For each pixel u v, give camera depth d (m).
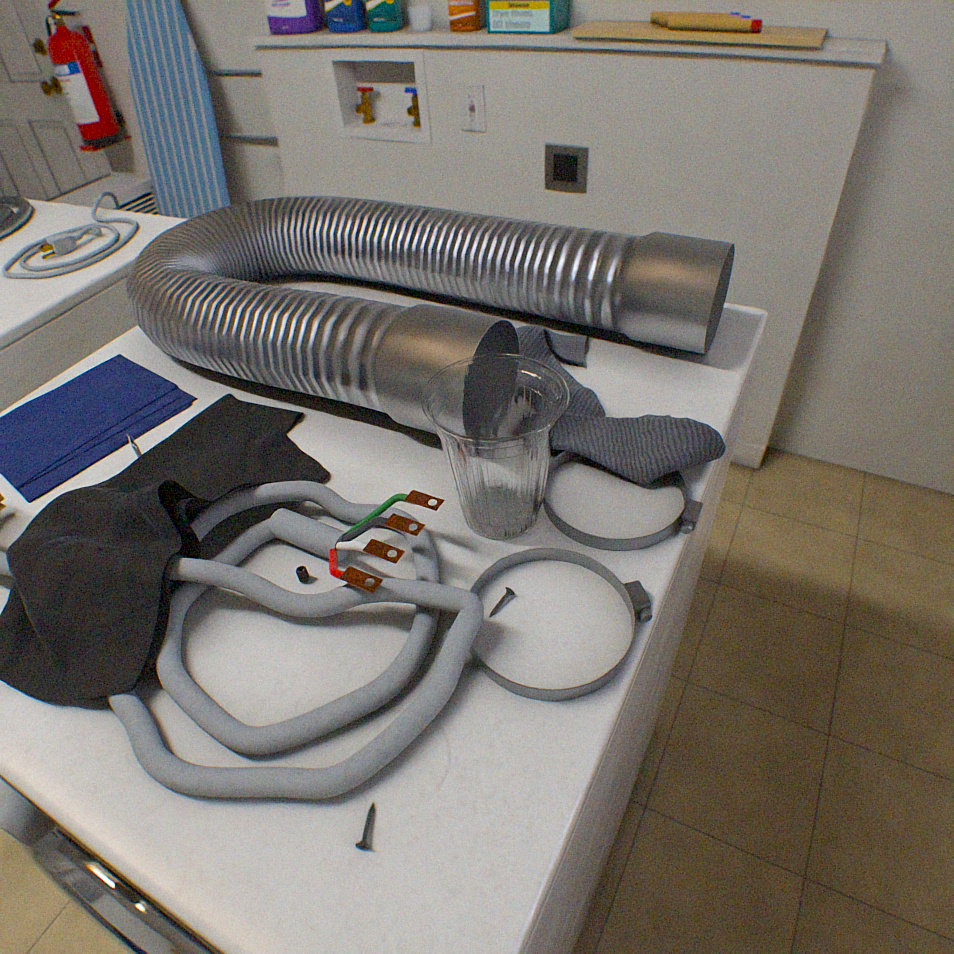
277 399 0.638
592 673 0.399
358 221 0.741
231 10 1.899
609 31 1.358
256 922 0.310
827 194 1.390
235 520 0.518
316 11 1.714
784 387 1.847
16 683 0.413
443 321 0.515
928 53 1.228
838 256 1.558
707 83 1.364
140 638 0.410
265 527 0.487
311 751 0.374
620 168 1.571
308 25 1.718
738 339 0.663
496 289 0.683
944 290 1.488
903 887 1.107
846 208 1.483
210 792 0.348
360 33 1.657
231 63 2.023
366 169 1.918
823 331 1.692
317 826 0.342
